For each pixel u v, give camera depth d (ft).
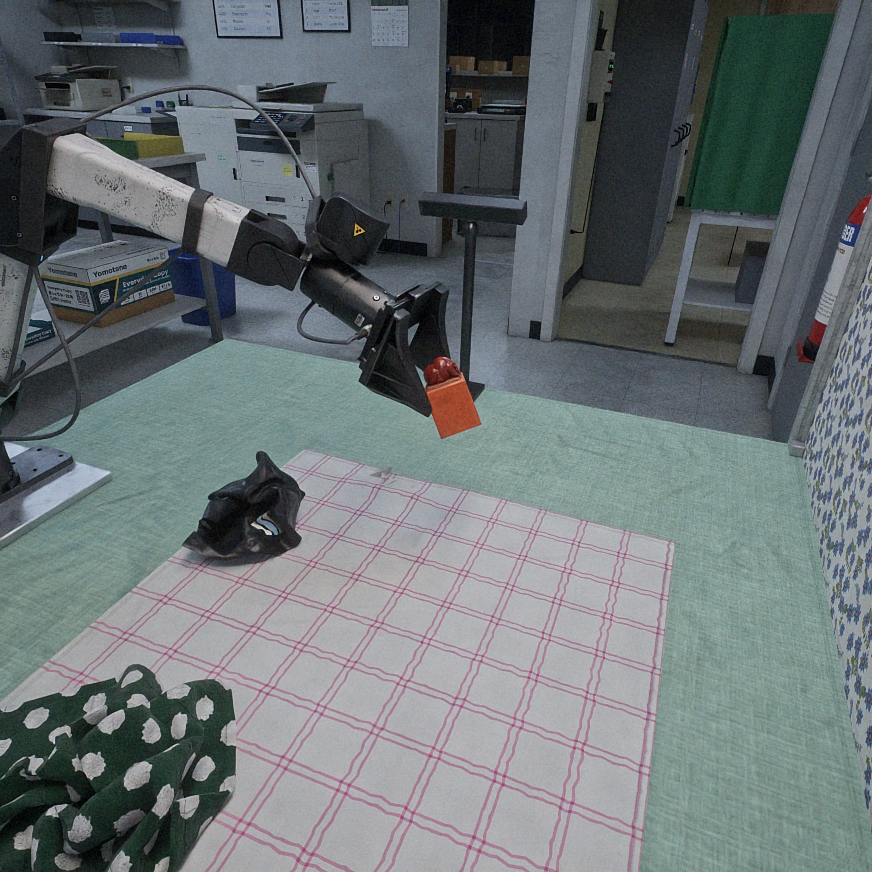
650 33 12.333
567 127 9.639
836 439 2.656
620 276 14.542
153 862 1.477
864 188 6.377
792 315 9.088
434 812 1.610
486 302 13.192
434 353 2.463
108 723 1.571
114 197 2.124
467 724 1.828
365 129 15.235
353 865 1.500
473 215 3.225
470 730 1.812
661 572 2.412
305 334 2.298
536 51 9.395
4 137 16.981
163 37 16.551
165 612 2.183
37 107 17.601
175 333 11.240
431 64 14.379
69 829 1.435
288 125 13.134
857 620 1.986
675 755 1.763
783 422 7.828
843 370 2.788
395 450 3.163
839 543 2.320
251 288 13.693
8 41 16.613
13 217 2.065
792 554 2.527
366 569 2.391
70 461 2.907
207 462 3.030
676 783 1.694
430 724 1.826
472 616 2.193
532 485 2.915
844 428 2.576
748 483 2.968
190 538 2.379
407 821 1.589
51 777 1.552
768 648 2.104
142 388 3.720
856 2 7.812
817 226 8.735
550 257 10.600
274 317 12.097
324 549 2.487
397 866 1.500
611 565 2.440
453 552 2.487
